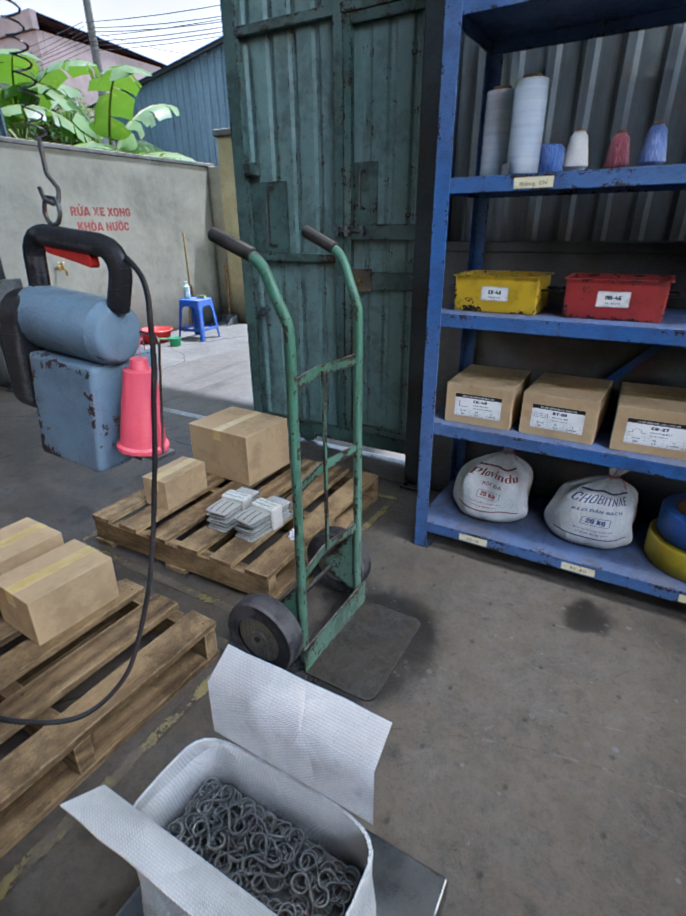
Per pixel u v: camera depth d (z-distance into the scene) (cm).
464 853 112.5
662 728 139.6
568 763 130.7
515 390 183.7
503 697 148.6
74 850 114.0
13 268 490.8
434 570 202.8
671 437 162.0
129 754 133.9
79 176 527.4
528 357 216.9
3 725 126.9
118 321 66.2
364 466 290.4
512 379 193.9
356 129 245.5
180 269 658.0
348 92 238.7
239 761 86.0
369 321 276.7
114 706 131.4
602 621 176.5
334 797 76.3
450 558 210.0
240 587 188.5
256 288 304.9
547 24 167.5
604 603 184.7
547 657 162.1
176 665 157.6
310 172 265.4
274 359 319.2
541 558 192.9
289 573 198.3
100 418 69.4
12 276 491.4
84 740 125.4
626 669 157.7
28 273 69.2
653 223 189.9
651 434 164.3
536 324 165.3
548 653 163.6
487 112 174.9
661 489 209.1
